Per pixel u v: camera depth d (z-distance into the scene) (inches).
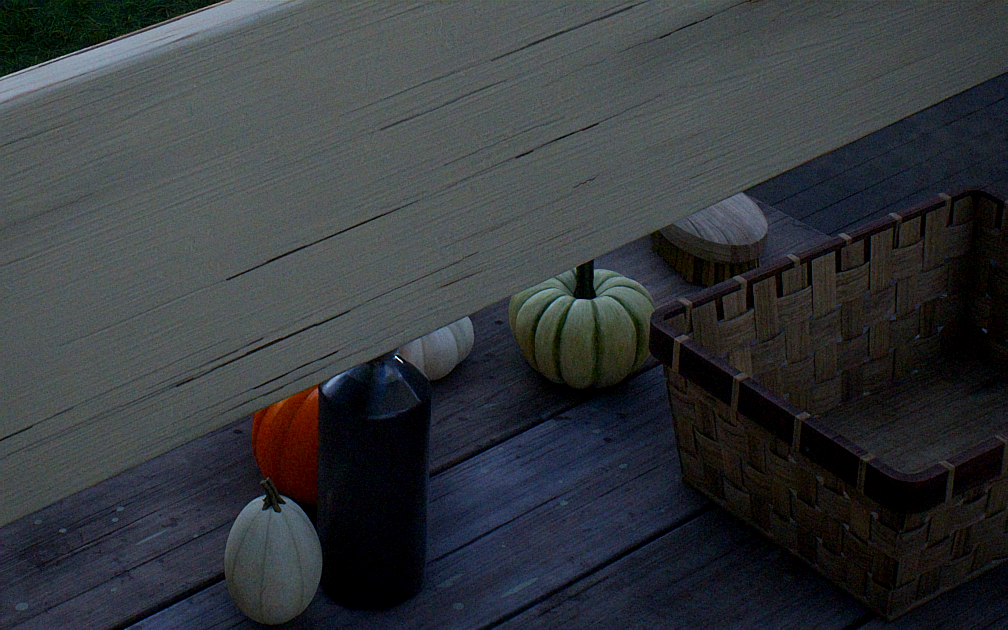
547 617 69.03
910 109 56.32
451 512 72.85
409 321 48.54
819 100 54.21
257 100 44.42
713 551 71.47
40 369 43.30
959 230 78.41
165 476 74.16
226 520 72.45
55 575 70.34
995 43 57.53
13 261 42.22
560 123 49.42
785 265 74.73
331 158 45.95
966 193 78.40
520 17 47.82
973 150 159.13
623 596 69.80
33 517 72.49
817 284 75.59
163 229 44.02
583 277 77.85
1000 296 78.20
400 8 45.84
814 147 54.61
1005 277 77.99
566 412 77.01
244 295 45.68
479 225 48.91
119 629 68.72
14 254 42.19
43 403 43.58
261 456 72.19
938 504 66.68
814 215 152.40
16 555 71.06
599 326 76.56
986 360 78.83
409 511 68.29
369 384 67.14
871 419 76.48
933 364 78.95
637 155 51.12
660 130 51.32
